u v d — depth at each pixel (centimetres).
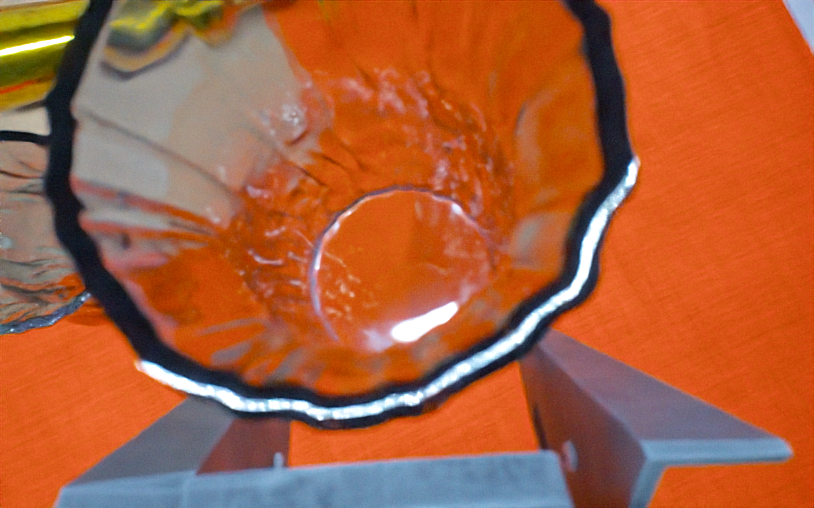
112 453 11.4
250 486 9.5
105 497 10.1
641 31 47.8
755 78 47.7
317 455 42.3
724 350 44.8
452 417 43.1
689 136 46.8
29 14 39.6
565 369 14.1
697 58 47.7
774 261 45.9
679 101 47.2
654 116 46.9
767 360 44.8
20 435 41.6
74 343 42.5
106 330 42.7
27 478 41.3
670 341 44.7
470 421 43.2
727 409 44.2
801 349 45.1
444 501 9.1
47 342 42.4
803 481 43.9
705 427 10.6
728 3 48.4
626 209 45.8
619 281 45.1
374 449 42.6
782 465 43.9
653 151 46.5
